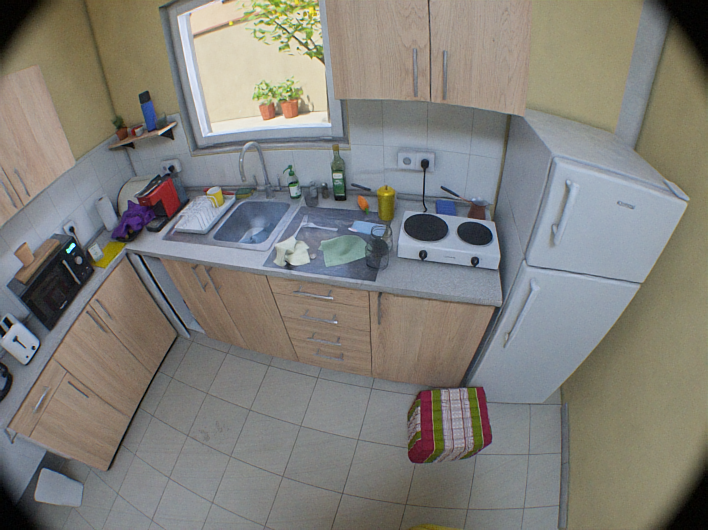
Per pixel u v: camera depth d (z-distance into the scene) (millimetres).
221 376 1835
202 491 1250
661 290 747
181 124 1494
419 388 1710
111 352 1371
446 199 1453
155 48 1148
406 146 1334
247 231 1703
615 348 1032
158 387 1752
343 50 835
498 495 1150
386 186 1296
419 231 1188
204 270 1407
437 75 824
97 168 1489
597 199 634
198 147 1671
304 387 1772
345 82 918
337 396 1717
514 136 1031
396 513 1174
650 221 592
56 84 970
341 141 1447
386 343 1424
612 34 637
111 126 1511
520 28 615
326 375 1825
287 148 1498
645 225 609
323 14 998
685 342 568
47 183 959
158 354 1793
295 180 1616
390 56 817
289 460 1431
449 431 1208
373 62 846
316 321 1440
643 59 636
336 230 1355
